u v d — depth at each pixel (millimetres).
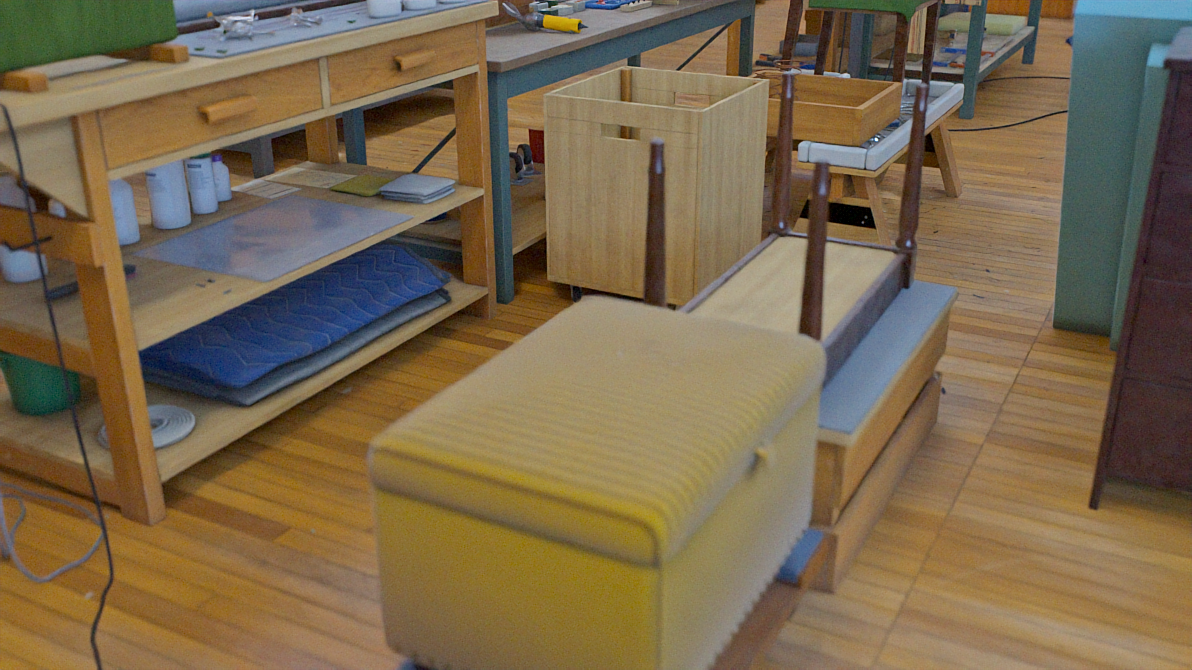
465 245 3328
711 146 3141
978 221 4223
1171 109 2099
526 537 1478
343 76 2636
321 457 2642
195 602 2146
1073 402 2886
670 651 1487
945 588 2180
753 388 1685
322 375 2803
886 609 2122
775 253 2637
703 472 1489
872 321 2429
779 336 1854
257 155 4714
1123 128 2678
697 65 7031
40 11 2028
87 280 2196
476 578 1547
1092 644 2029
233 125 2372
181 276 2591
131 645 2033
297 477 2561
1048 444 2690
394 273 3174
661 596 1428
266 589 2182
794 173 4819
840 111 3585
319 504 2457
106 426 2330
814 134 3649
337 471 2584
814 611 2117
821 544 2061
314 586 2190
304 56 2472
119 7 2167
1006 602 2140
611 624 1461
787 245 2687
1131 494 2487
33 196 4378
